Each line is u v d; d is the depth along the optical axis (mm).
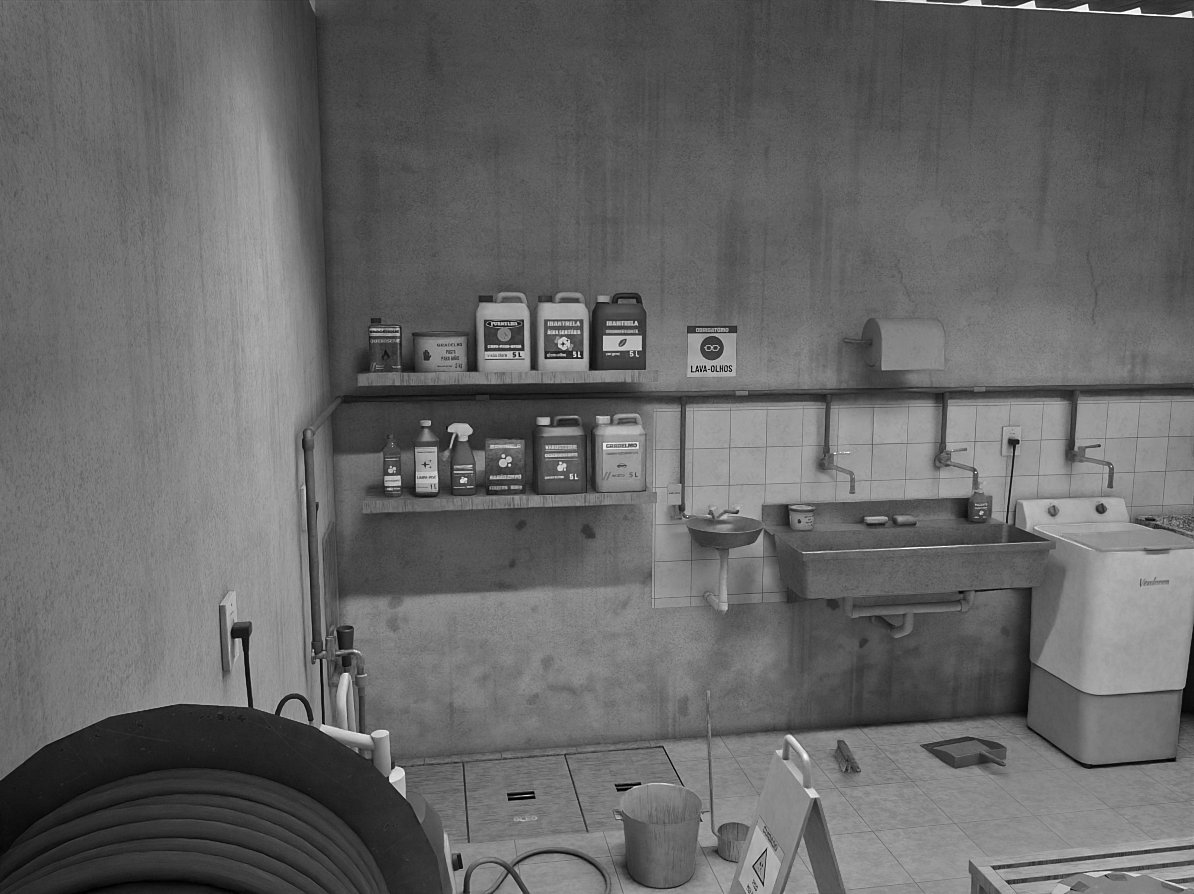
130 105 1239
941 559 3604
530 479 3744
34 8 941
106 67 1149
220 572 1686
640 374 3455
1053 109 3880
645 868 2976
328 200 3473
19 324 889
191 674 1472
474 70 3492
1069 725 3809
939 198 3854
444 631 3774
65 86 1017
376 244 3523
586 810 3449
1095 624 3653
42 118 954
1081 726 3744
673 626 3930
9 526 857
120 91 1200
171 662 1364
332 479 3563
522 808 3463
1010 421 4046
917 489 4020
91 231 1084
